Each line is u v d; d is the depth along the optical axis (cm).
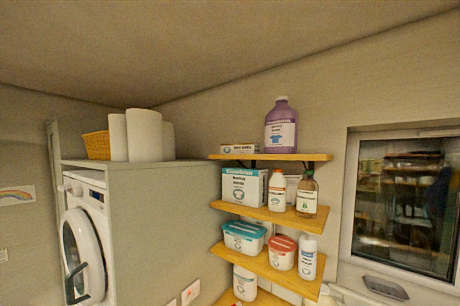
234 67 74.1
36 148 102.9
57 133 83.3
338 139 61.8
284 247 58.1
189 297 62.3
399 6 43.7
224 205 65.6
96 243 49.7
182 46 60.0
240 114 86.4
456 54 44.5
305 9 44.7
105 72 79.0
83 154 90.7
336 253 65.1
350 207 76.9
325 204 66.0
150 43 58.5
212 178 70.8
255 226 73.7
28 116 99.6
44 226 107.7
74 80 87.6
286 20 48.4
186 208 60.1
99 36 55.2
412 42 49.0
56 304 114.5
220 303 77.2
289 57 66.4
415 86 49.3
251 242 64.7
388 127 60.8
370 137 70.8
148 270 49.6
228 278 85.7
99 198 45.8
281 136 56.8
